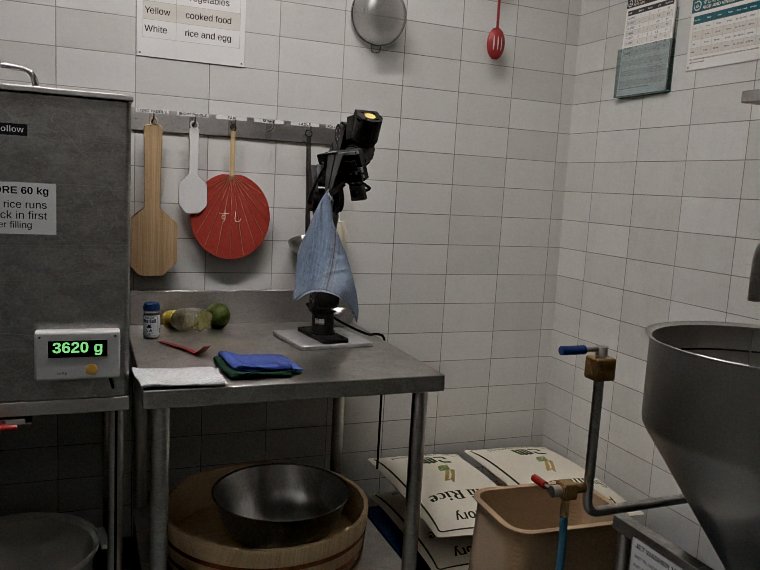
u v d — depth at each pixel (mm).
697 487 1306
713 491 1273
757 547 1292
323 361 1758
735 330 1578
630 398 2248
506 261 2511
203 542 1670
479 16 2338
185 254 2101
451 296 2450
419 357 2438
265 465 2047
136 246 2002
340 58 2187
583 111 2462
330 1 2151
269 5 2087
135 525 1984
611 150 2330
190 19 2009
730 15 1895
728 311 1905
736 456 1195
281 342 1940
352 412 2375
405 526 1768
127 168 1463
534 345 2606
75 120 1414
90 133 1427
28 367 1447
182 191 2029
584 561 1704
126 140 1454
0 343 1422
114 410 1523
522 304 2561
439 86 2321
